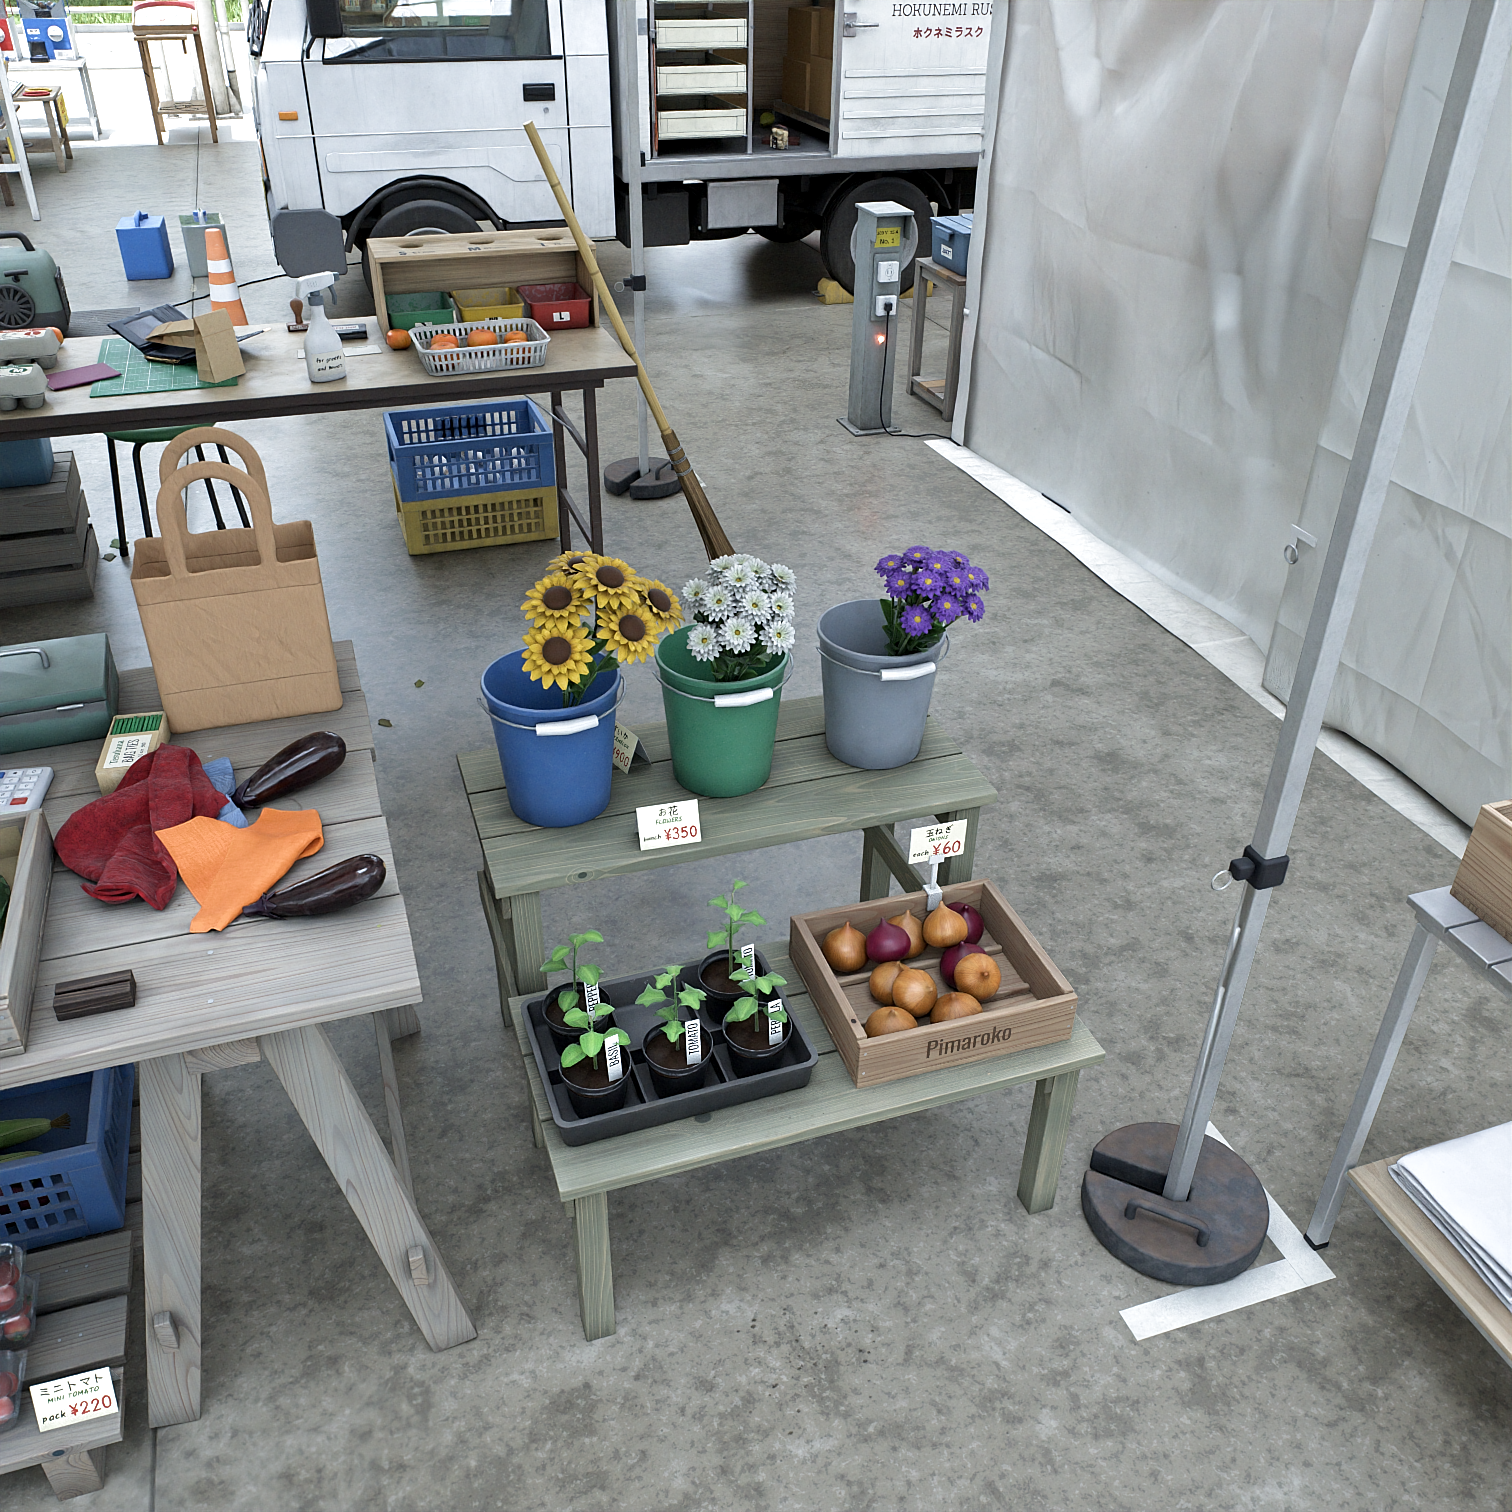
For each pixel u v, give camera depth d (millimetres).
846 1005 1764
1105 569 3874
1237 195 3204
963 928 1894
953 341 4785
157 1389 1653
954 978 1836
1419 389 2688
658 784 1995
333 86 5220
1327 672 1488
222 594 1683
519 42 5773
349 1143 1547
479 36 6482
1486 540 2608
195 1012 1326
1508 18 1148
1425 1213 1780
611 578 1631
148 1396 1655
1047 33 3827
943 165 6088
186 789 1577
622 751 2025
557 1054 1787
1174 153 3380
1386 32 2718
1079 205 3831
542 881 1805
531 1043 1740
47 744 1724
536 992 1893
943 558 1804
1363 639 2964
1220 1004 1760
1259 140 3101
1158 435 3743
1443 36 2493
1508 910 1555
